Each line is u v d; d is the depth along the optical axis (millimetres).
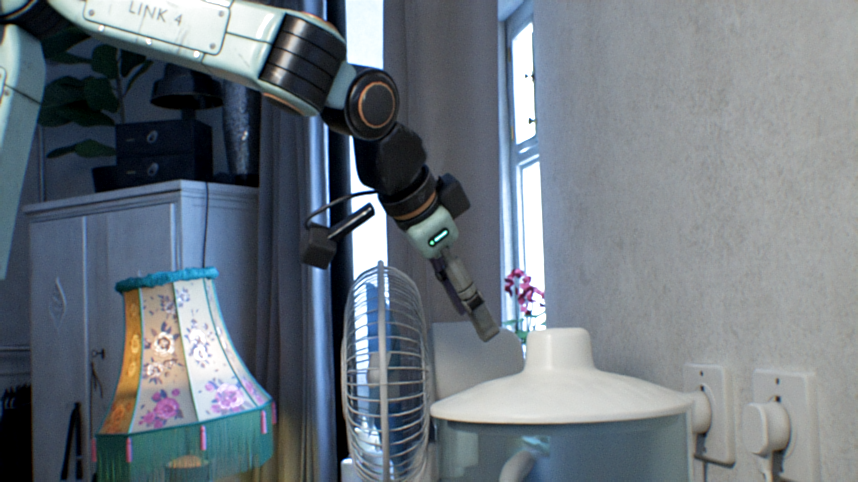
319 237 786
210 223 3522
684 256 1000
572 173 1300
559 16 1334
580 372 628
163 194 3465
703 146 956
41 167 4155
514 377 639
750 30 869
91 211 3715
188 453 3078
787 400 809
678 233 1011
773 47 835
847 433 749
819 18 771
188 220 3438
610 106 1173
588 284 1255
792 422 804
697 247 972
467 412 596
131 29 702
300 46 684
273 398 3402
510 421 576
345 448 3605
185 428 2841
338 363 3747
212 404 2907
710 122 942
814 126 781
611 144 1173
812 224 786
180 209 3420
